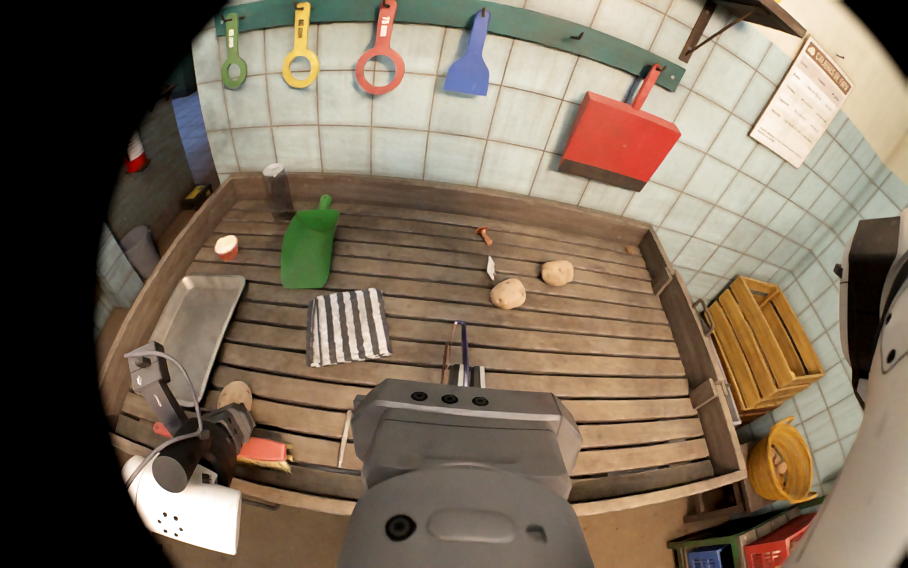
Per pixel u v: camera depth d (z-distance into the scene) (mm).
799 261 1200
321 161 705
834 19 376
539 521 80
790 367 1202
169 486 124
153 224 1174
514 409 156
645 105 683
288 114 571
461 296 722
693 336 766
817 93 568
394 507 75
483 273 782
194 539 129
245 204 690
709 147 776
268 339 517
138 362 153
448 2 438
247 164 640
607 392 679
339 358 535
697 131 737
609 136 677
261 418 431
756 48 514
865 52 416
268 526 815
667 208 961
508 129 727
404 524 68
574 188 889
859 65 458
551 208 912
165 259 430
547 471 120
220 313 499
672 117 707
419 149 740
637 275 953
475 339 667
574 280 859
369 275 693
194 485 154
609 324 799
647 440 634
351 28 449
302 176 707
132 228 976
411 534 66
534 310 768
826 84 537
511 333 701
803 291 1184
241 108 507
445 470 89
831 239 1031
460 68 529
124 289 893
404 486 83
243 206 683
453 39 523
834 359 997
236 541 164
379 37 440
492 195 858
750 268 1224
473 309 710
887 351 53
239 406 317
